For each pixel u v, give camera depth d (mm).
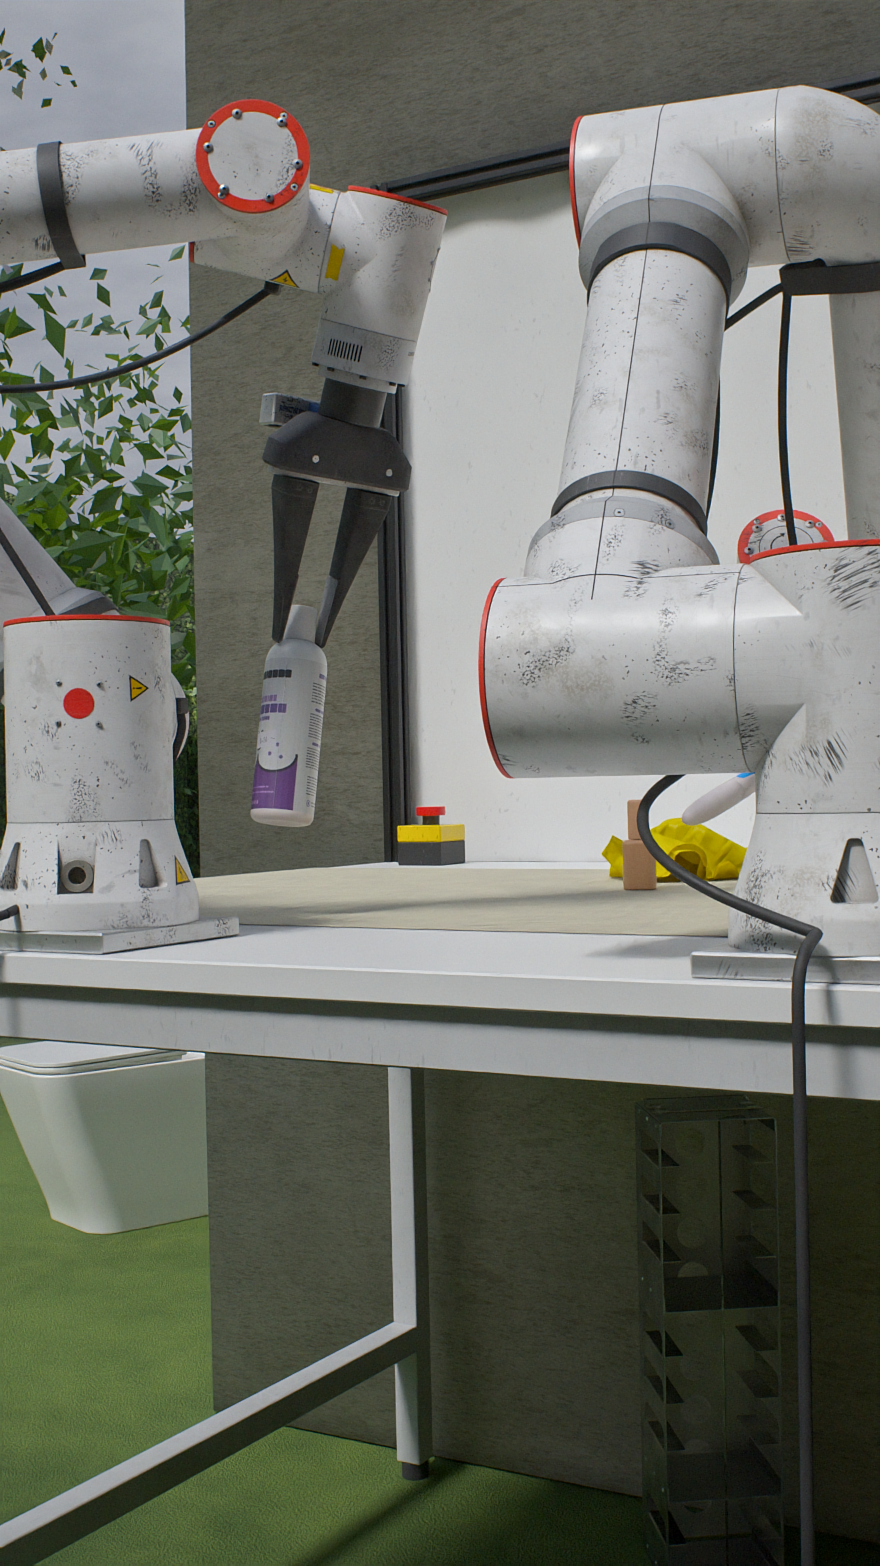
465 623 2410
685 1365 2286
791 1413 2212
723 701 902
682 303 1079
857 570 876
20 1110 3837
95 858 1149
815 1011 858
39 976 1122
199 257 1315
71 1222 3861
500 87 2417
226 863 2665
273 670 1395
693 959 904
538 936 1180
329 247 1296
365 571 2534
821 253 1168
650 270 1092
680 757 932
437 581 2440
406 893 1682
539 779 2360
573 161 1165
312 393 2580
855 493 1255
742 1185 2192
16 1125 3891
